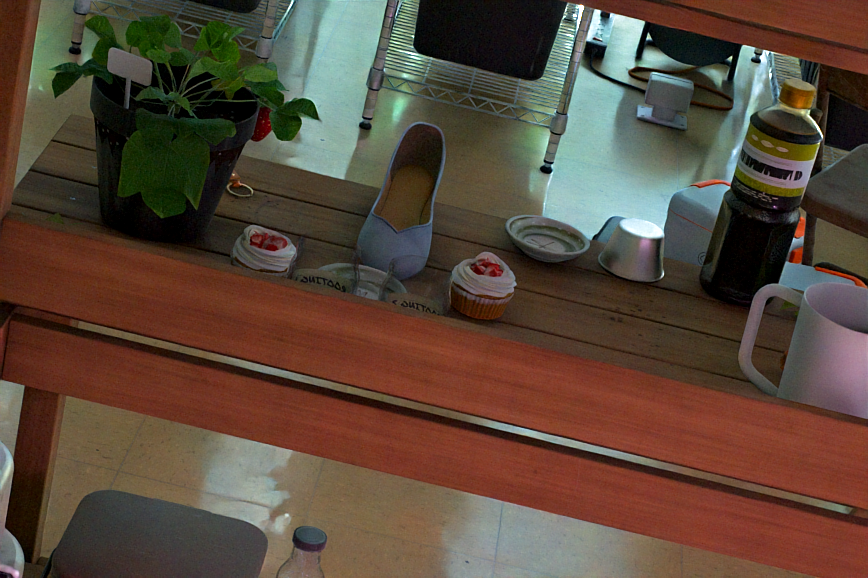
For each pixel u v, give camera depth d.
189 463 3.384
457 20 4.919
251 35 5.274
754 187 2.262
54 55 4.857
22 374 2.000
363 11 5.639
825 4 1.768
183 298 1.940
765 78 5.885
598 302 2.249
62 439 3.365
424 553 3.297
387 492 3.437
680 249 4.396
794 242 4.318
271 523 3.278
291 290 1.926
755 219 2.269
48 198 2.182
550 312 2.200
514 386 1.945
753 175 2.260
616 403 1.942
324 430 1.993
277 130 2.132
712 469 1.960
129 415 3.478
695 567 3.438
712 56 5.762
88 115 4.582
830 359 1.972
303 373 1.998
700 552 3.484
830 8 1.769
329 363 1.953
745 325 2.279
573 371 1.932
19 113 1.889
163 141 2.043
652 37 5.774
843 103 4.964
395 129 4.909
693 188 4.429
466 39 4.939
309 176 2.385
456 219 2.366
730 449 1.950
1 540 1.492
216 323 1.947
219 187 2.142
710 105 5.544
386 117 4.967
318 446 2.001
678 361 2.162
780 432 1.938
